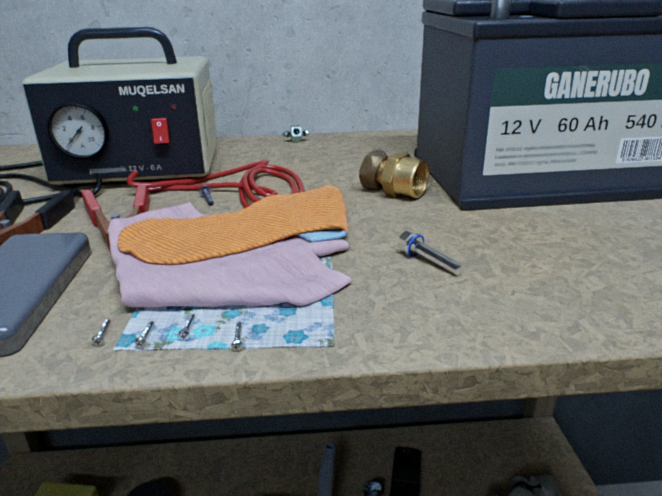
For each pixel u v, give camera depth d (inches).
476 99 19.44
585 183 21.41
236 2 28.91
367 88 31.42
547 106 19.82
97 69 23.46
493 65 18.97
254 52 30.10
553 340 13.60
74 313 15.14
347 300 15.47
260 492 35.56
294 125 30.31
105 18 28.79
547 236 18.97
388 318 14.62
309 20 29.57
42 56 29.39
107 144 23.08
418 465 36.71
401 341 13.69
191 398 12.58
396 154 22.31
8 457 38.57
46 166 23.21
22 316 13.85
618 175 21.41
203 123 23.47
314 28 29.77
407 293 15.75
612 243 18.38
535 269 16.88
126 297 14.74
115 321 14.74
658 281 16.08
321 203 20.50
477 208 21.12
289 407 12.92
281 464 37.57
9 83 29.88
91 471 37.33
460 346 13.46
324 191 21.41
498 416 43.72
